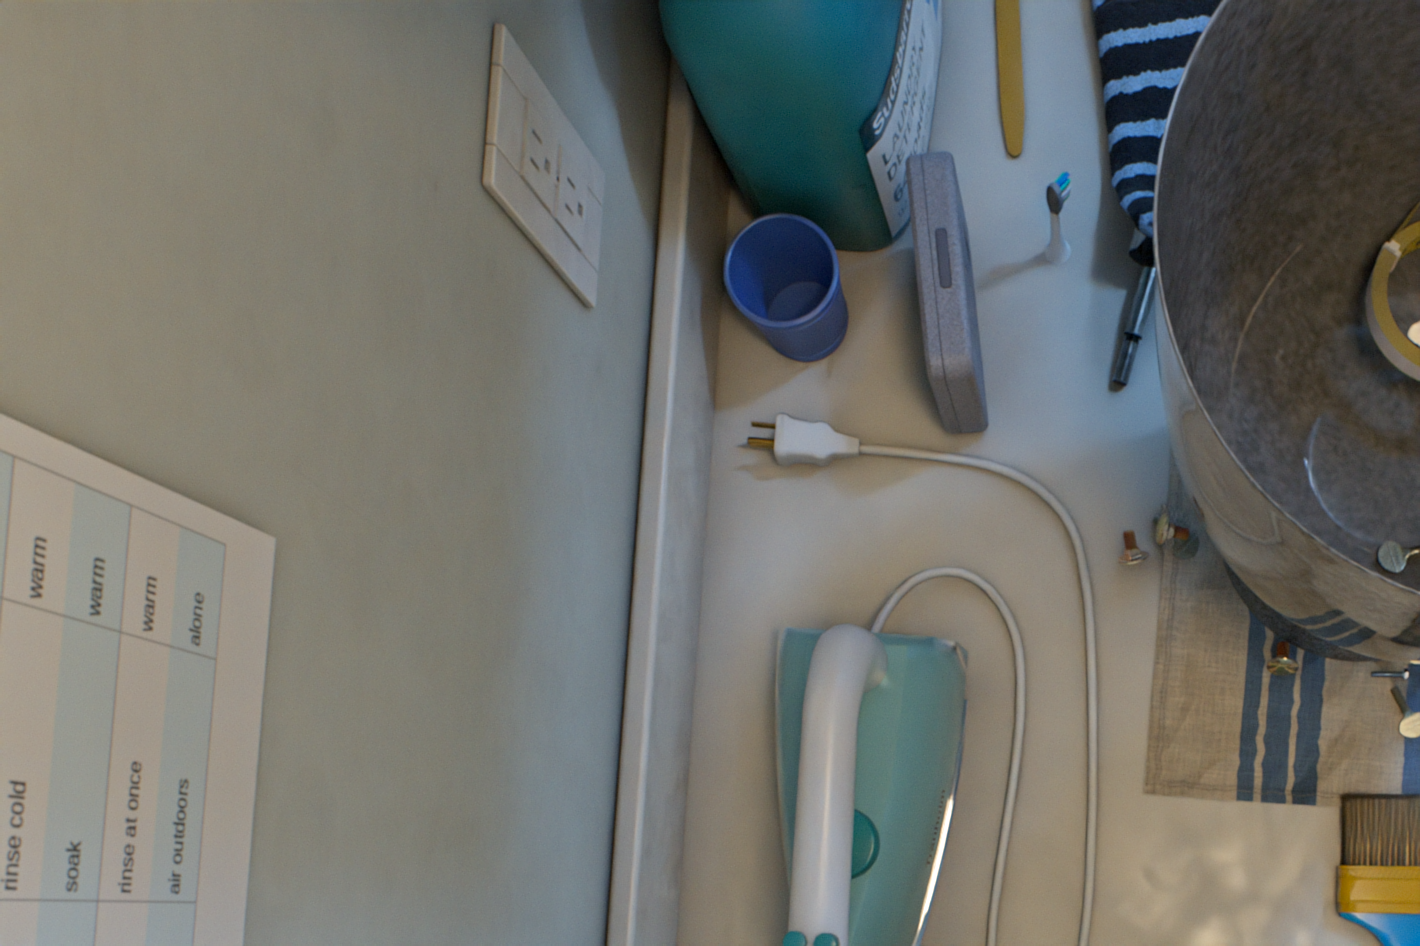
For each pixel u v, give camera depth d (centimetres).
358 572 49.5
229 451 42.0
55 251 34.9
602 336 70.5
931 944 83.4
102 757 37.0
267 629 43.7
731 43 65.3
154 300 38.5
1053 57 85.2
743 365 84.5
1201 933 83.5
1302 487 72.6
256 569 43.0
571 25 64.5
